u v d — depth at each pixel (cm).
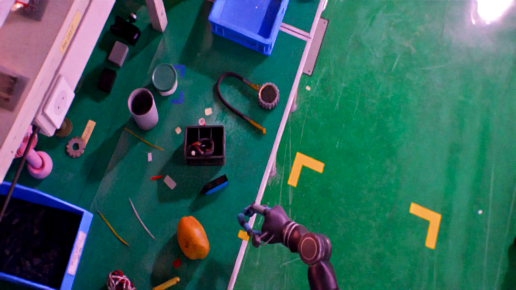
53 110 119.0
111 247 152.4
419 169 245.7
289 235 135.0
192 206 156.3
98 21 129.3
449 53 263.9
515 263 233.6
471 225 238.2
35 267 148.5
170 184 158.2
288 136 249.7
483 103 256.1
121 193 157.2
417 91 257.6
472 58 263.2
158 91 165.5
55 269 148.4
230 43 172.7
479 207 240.7
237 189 158.0
